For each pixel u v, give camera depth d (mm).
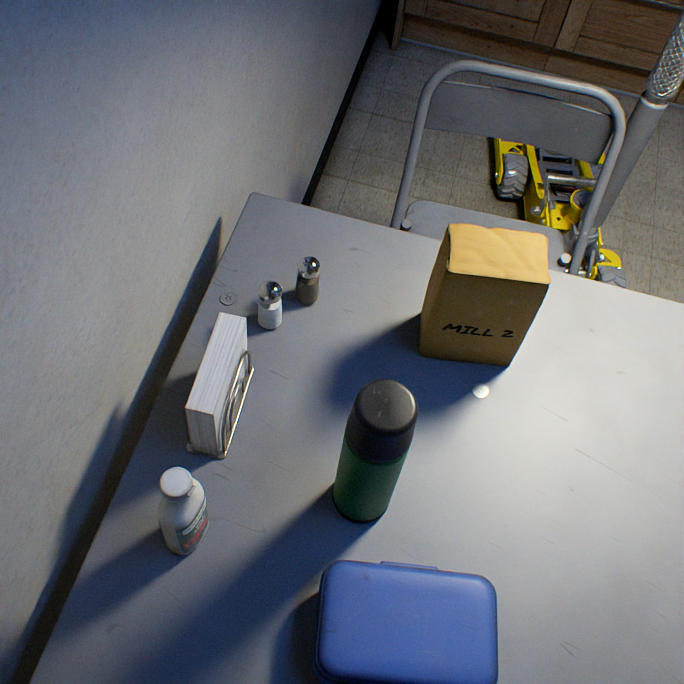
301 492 1050
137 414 1210
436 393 1149
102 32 768
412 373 1164
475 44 2691
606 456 1117
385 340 1191
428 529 1037
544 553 1033
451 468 1087
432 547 1025
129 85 862
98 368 997
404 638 889
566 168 2292
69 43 712
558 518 1061
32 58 659
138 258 1033
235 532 1013
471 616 908
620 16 2418
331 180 2363
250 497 1040
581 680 952
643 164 2515
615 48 2499
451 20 2568
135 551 990
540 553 1033
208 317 1186
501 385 1166
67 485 999
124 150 896
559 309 1250
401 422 822
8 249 703
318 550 1010
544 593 1005
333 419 1112
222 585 976
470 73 2684
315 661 879
